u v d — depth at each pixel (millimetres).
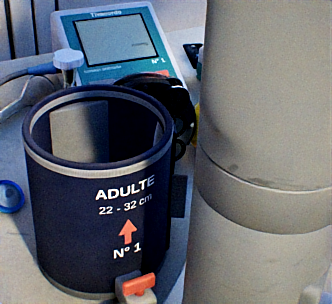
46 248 446
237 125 273
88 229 412
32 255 493
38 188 412
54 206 409
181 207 466
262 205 295
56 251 438
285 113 262
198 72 738
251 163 283
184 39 851
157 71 668
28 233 515
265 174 283
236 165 289
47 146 466
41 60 780
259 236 307
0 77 738
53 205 409
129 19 701
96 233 414
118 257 433
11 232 515
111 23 693
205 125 297
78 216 406
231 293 339
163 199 439
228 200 305
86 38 673
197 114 589
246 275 326
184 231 525
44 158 387
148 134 471
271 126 267
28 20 818
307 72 247
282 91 255
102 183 387
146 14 712
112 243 423
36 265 485
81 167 380
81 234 416
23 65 766
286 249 310
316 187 286
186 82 747
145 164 393
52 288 465
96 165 380
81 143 481
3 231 515
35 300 455
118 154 502
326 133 266
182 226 530
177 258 498
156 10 912
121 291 436
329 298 450
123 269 443
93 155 495
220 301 348
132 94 462
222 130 280
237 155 285
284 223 299
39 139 450
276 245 309
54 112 454
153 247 454
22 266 483
